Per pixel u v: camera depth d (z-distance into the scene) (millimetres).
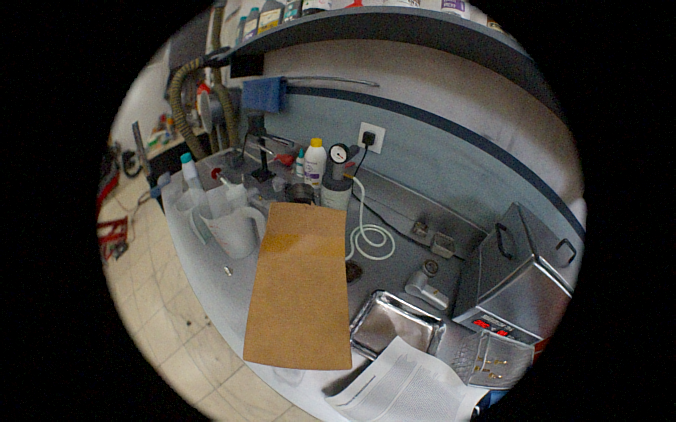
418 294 328
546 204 237
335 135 581
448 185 439
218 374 547
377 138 491
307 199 388
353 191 620
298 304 303
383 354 229
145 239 1075
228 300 279
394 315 308
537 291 127
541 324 118
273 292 313
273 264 353
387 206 576
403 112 408
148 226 1209
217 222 427
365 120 488
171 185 520
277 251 363
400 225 518
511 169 291
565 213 183
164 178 527
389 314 309
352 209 546
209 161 694
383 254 429
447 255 423
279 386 175
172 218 396
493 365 175
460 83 271
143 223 1208
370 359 237
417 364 209
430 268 407
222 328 230
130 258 820
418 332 278
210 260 335
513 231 219
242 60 472
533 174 245
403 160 488
